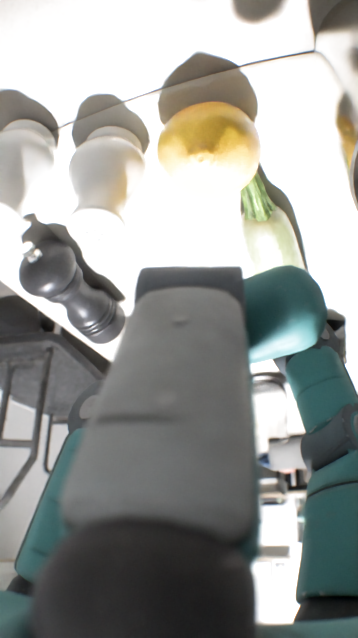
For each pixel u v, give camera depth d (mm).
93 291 355
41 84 187
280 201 271
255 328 82
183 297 54
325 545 72
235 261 340
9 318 1882
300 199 267
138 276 63
